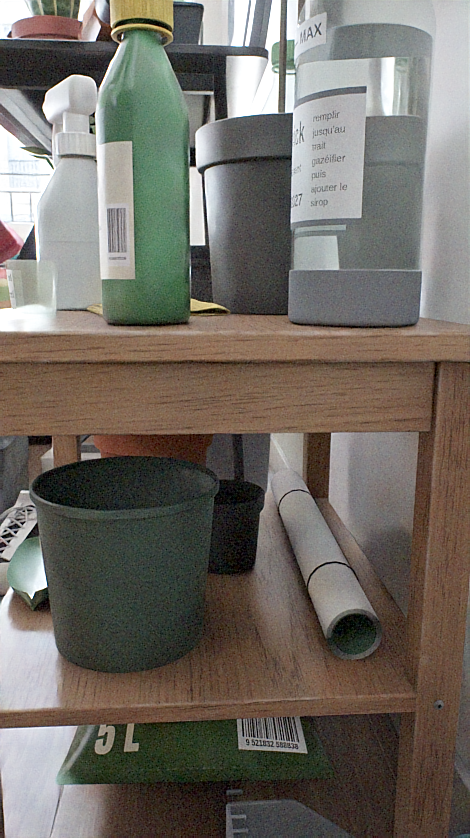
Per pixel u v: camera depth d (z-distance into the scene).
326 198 0.396
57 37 1.103
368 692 0.446
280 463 1.416
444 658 0.439
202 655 0.489
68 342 0.370
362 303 0.400
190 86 0.900
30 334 0.368
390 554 0.694
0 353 0.368
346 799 0.566
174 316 0.416
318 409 0.405
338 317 0.405
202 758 0.539
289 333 0.378
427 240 0.582
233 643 0.505
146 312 0.403
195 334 0.375
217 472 1.040
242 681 0.458
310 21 0.388
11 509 0.975
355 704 0.443
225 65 0.863
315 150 0.396
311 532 0.622
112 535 0.436
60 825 0.537
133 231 0.392
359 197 0.389
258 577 0.618
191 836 0.527
